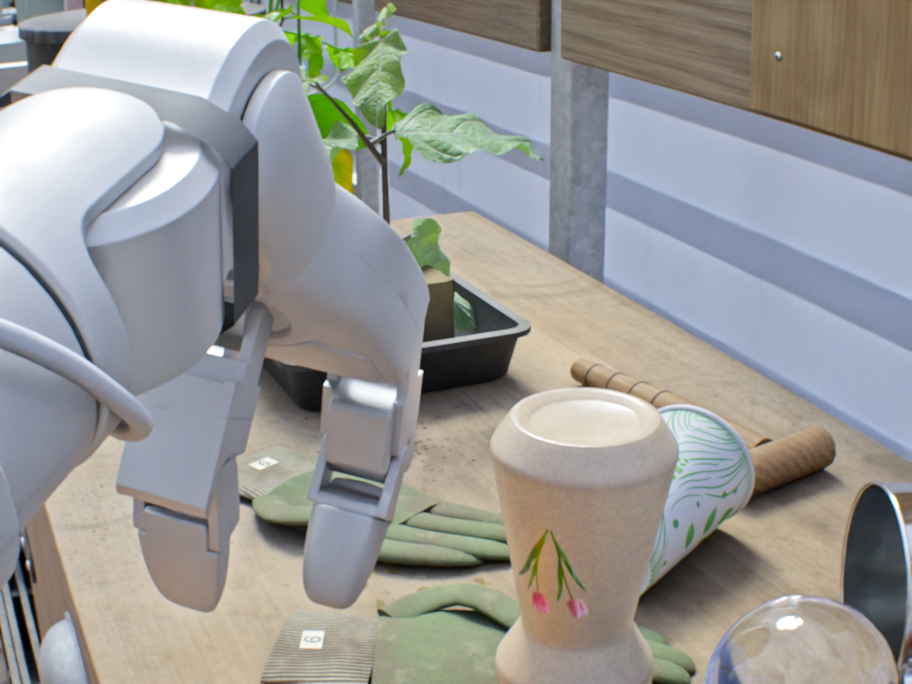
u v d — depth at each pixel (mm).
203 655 657
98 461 878
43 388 203
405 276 362
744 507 806
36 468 203
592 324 1133
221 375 336
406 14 1786
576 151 1440
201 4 1246
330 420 400
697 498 713
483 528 762
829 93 967
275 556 756
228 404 329
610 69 1298
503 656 540
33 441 201
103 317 215
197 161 241
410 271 365
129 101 244
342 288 338
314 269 328
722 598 704
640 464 483
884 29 896
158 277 235
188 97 253
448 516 780
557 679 518
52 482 212
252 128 268
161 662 650
